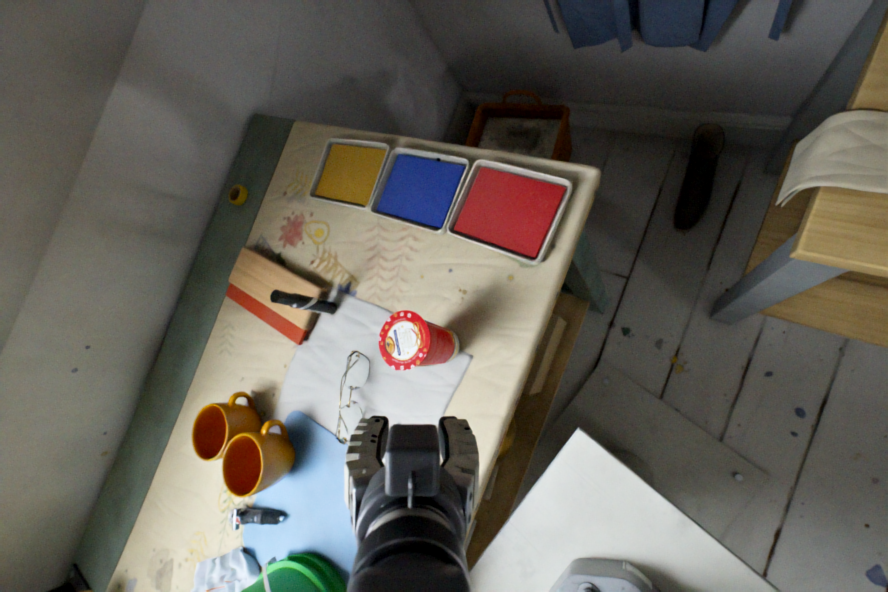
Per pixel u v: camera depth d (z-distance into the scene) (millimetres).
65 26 563
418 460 159
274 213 766
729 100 1081
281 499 622
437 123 1477
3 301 631
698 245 1211
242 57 834
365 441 232
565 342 1110
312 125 766
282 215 754
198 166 827
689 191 1171
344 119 1110
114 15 630
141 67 701
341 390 615
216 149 847
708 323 1161
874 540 944
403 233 620
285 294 554
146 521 759
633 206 1317
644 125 1299
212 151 841
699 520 1073
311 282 659
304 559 558
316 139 753
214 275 819
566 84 1273
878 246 451
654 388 1190
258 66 867
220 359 755
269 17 855
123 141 710
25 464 742
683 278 1212
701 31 859
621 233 1317
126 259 770
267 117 843
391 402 572
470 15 1132
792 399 1049
